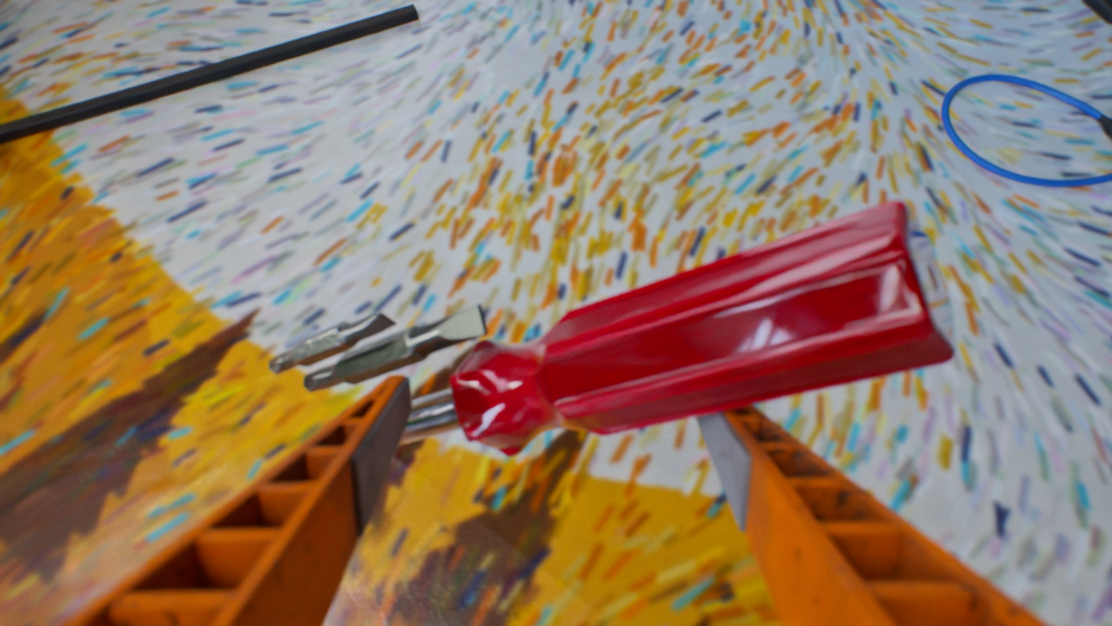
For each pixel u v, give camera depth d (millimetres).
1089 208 491
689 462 399
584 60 553
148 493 385
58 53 543
